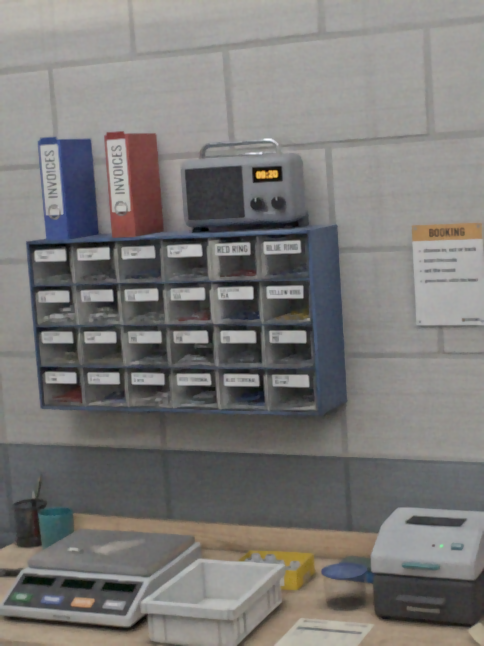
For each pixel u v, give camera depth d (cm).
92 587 251.3
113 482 302.7
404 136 260.7
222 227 280.9
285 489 283.8
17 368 309.5
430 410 266.9
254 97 273.2
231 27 273.1
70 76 291.6
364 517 276.6
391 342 268.2
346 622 239.9
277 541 284.1
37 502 312.8
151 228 279.6
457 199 257.9
